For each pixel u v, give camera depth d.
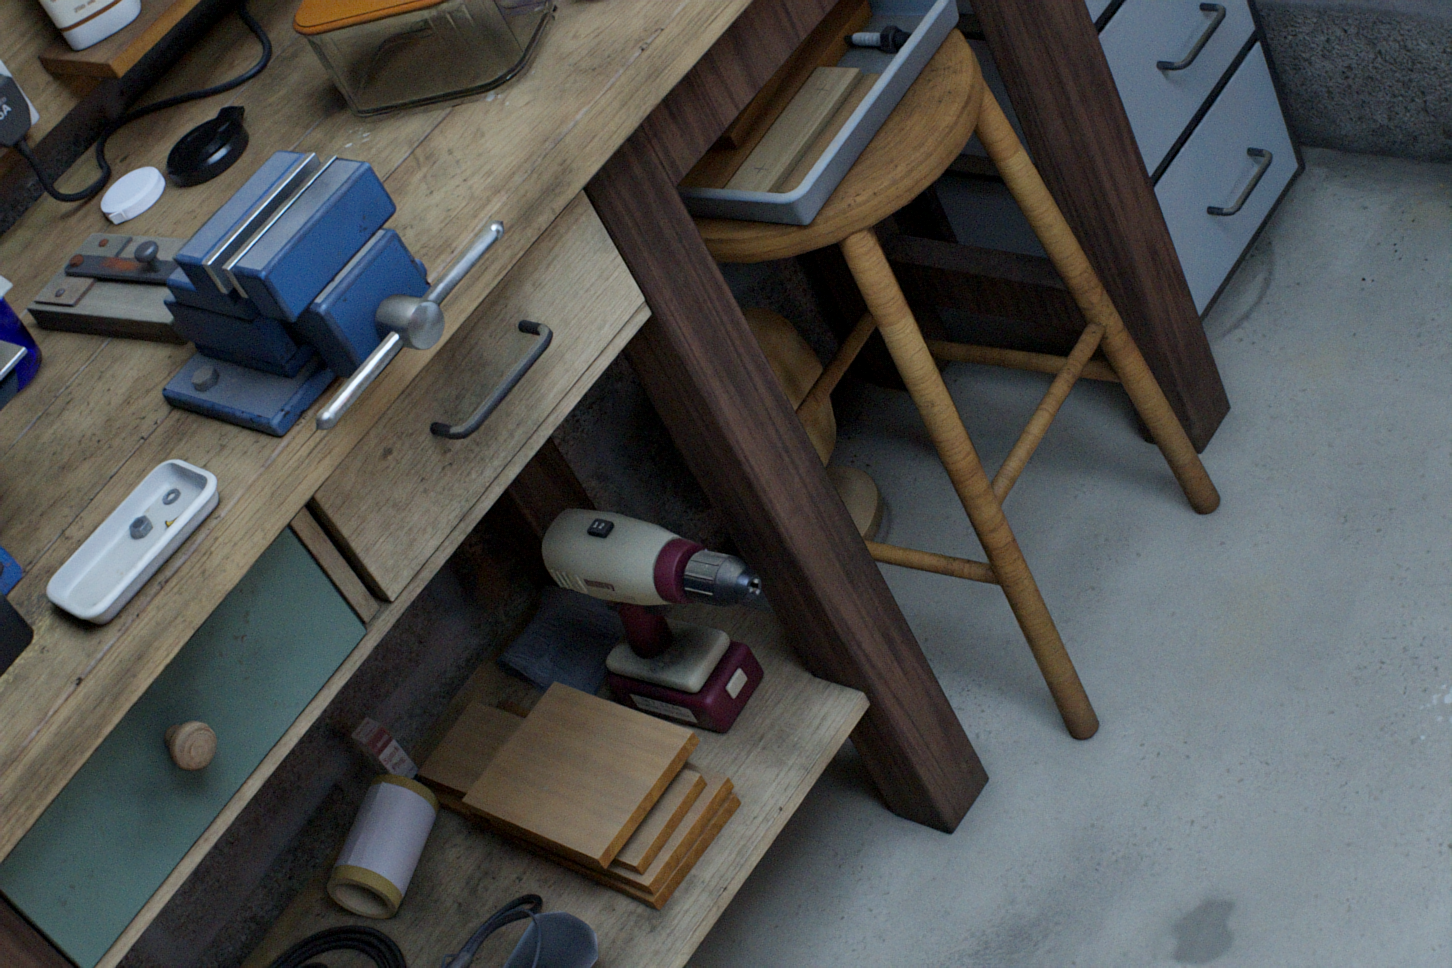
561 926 1.816
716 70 1.659
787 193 1.728
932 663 2.249
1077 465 2.363
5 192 1.743
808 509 1.832
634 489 2.367
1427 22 2.316
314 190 1.301
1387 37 2.368
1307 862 1.912
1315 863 1.908
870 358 2.539
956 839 2.083
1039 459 2.391
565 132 1.485
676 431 1.783
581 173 1.503
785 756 1.938
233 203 1.330
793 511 1.818
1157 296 2.176
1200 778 2.021
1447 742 1.938
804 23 1.722
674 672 1.964
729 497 1.817
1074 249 2.005
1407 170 2.479
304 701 1.473
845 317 2.503
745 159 1.819
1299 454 2.248
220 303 1.324
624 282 1.624
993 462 2.416
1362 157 2.524
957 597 2.299
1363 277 2.388
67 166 1.782
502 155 1.494
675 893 1.878
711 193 1.769
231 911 2.060
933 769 2.041
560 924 1.818
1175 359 2.225
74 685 1.275
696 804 1.898
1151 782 2.040
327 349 1.318
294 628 1.455
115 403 1.472
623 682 2.013
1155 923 1.931
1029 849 2.042
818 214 1.763
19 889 1.326
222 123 1.661
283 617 1.447
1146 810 2.020
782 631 2.045
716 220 1.812
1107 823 2.028
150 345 1.506
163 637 1.317
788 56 1.716
